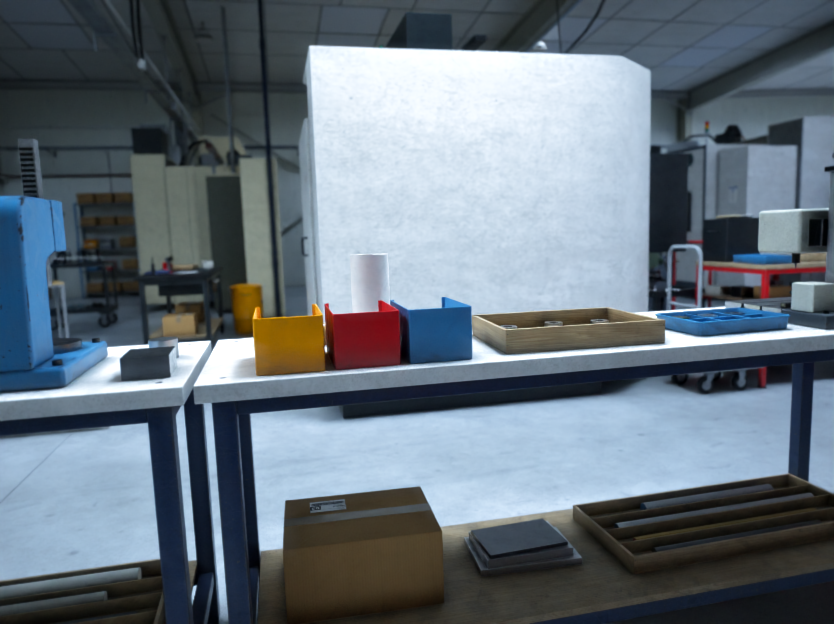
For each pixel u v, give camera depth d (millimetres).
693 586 1683
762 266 4339
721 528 1919
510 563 1782
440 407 4171
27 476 3197
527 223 4053
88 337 7843
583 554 1868
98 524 2622
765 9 11210
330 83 3684
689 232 9730
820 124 8825
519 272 4080
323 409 4255
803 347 1630
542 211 4067
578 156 4079
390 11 10546
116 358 1634
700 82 15386
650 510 2052
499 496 2775
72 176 13484
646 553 1852
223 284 9798
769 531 1903
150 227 10350
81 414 1292
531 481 2928
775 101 17161
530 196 4037
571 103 4027
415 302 3949
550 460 3185
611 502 2115
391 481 2983
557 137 4032
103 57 11873
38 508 2799
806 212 1844
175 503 1350
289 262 14772
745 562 1793
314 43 11749
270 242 8940
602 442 3425
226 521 1379
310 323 1383
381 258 1765
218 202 9644
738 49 13199
